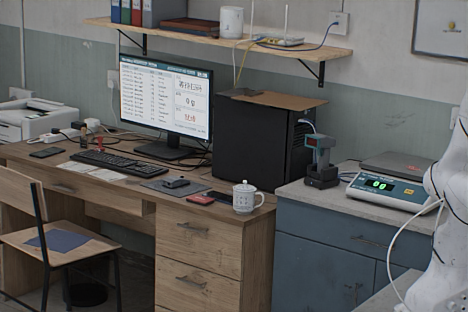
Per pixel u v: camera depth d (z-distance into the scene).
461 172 2.362
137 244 4.726
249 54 4.046
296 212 3.349
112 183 3.694
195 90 3.931
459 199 2.308
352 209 3.199
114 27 4.096
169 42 4.288
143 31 4.005
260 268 3.536
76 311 4.268
